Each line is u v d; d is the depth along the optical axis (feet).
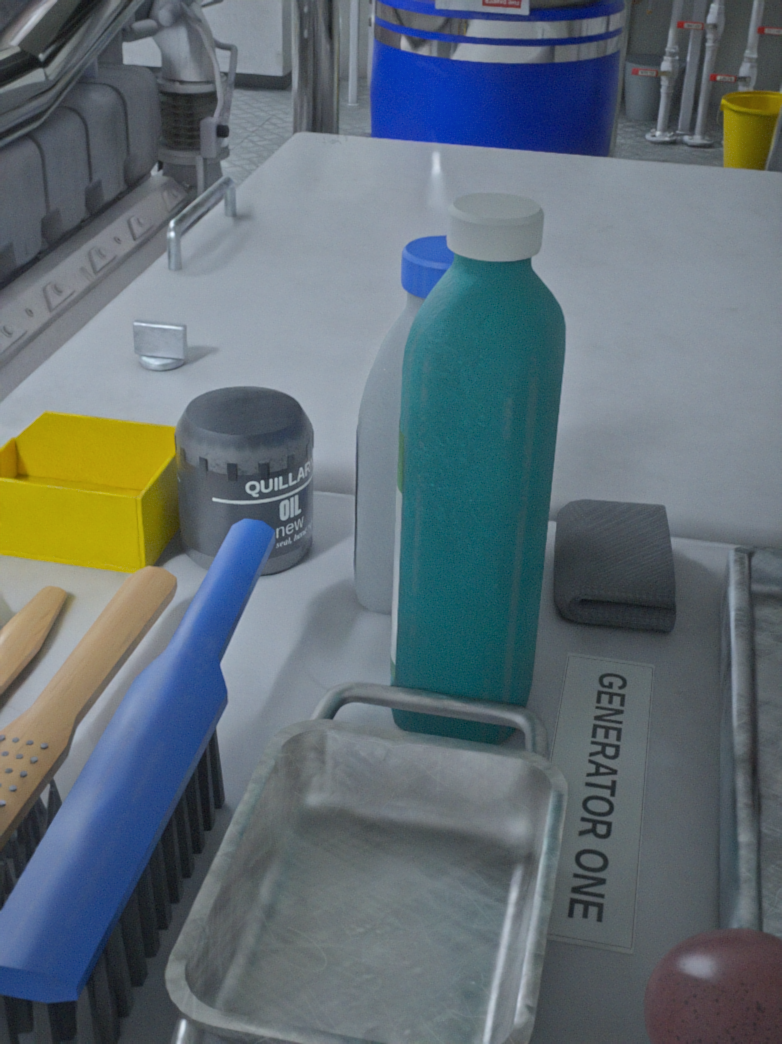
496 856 1.951
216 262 4.117
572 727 2.230
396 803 2.015
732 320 3.830
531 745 1.995
